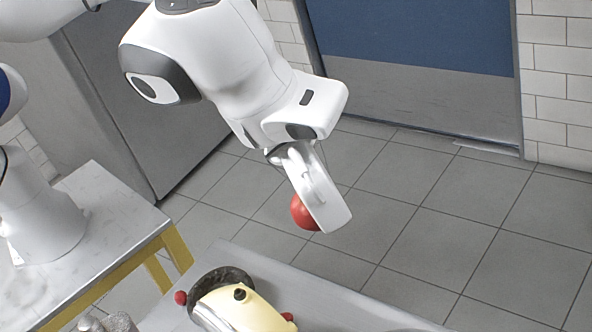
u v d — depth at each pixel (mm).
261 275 968
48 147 2876
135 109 2457
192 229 2510
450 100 2356
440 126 2478
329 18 2455
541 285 1857
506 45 2053
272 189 2559
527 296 1842
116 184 1418
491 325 1803
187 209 2618
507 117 2246
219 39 552
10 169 1159
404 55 2348
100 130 2370
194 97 619
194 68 581
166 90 618
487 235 2059
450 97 2346
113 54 2325
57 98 2417
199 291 932
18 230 1231
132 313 2248
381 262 2100
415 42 2275
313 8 2471
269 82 601
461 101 2326
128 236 1261
